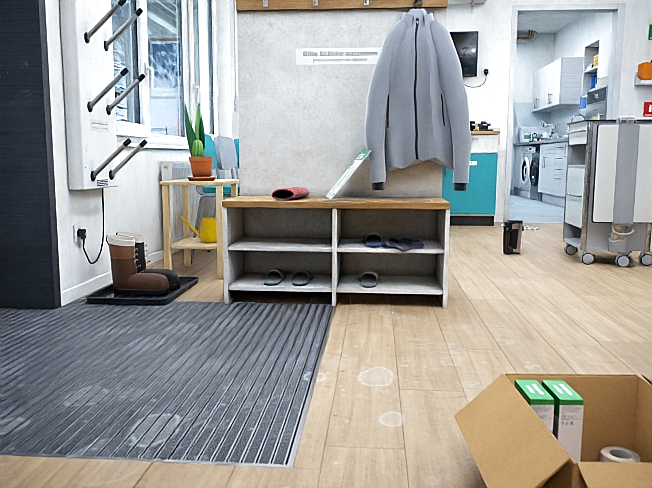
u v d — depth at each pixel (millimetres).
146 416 1585
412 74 2807
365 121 2872
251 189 3078
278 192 2800
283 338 2265
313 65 2974
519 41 10530
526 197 10474
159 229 3993
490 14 6176
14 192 2632
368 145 2868
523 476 981
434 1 2871
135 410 1617
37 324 2449
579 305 2787
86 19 2788
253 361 2009
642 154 3645
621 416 1309
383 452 1391
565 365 1979
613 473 907
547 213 7441
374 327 2416
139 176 3643
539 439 1025
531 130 10500
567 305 2786
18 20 2535
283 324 2455
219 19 5819
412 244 2796
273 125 3028
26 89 2570
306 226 3079
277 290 2784
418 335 2309
